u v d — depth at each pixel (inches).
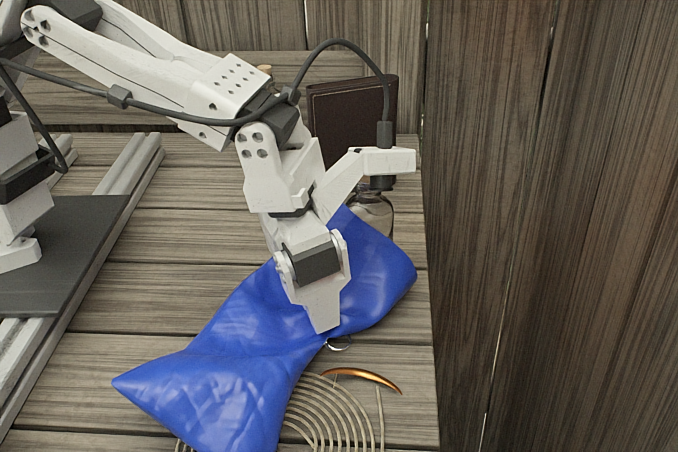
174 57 13.54
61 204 21.09
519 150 31.61
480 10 27.67
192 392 13.34
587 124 27.60
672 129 19.28
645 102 21.36
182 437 13.23
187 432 13.16
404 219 22.07
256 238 21.40
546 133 30.88
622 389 23.13
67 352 17.08
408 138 27.58
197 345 15.80
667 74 19.70
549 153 31.52
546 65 29.44
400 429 14.54
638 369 21.70
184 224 22.32
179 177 25.31
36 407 15.49
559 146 31.24
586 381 27.09
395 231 21.46
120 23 14.09
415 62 26.17
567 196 30.50
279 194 13.48
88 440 14.60
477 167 32.41
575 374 28.68
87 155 27.32
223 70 13.28
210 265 20.20
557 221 32.22
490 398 43.42
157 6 28.83
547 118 30.41
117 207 20.79
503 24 27.94
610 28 24.92
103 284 19.56
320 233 14.19
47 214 20.58
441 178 32.99
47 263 18.25
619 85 23.82
